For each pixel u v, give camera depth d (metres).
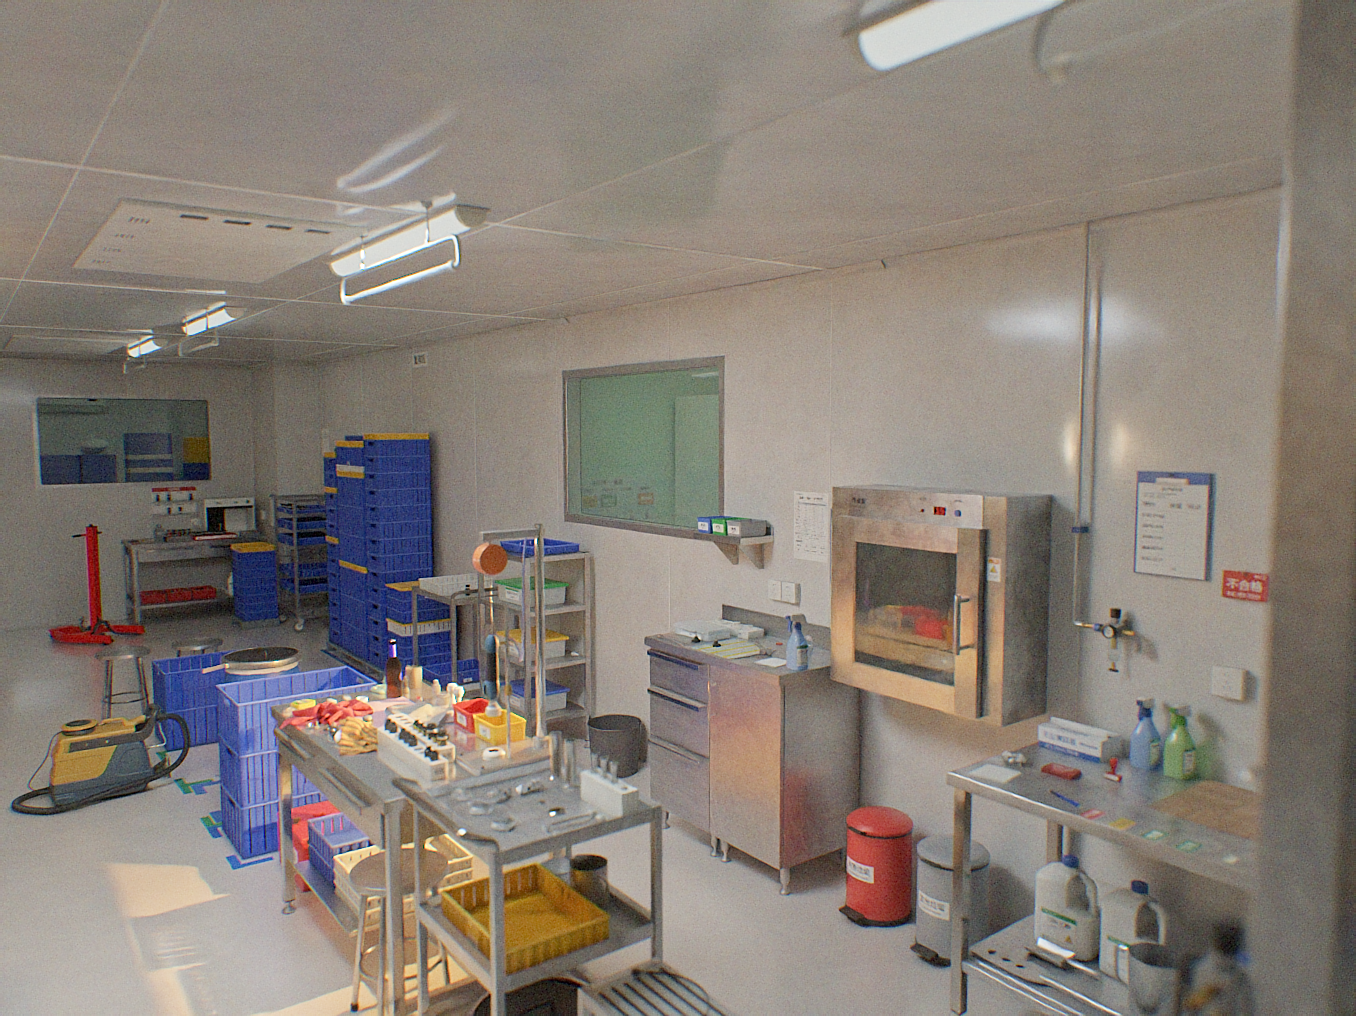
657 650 4.391
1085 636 3.231
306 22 1.588
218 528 9.991
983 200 2.832
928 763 3.783
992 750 3.545
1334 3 0.963
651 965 2.485
